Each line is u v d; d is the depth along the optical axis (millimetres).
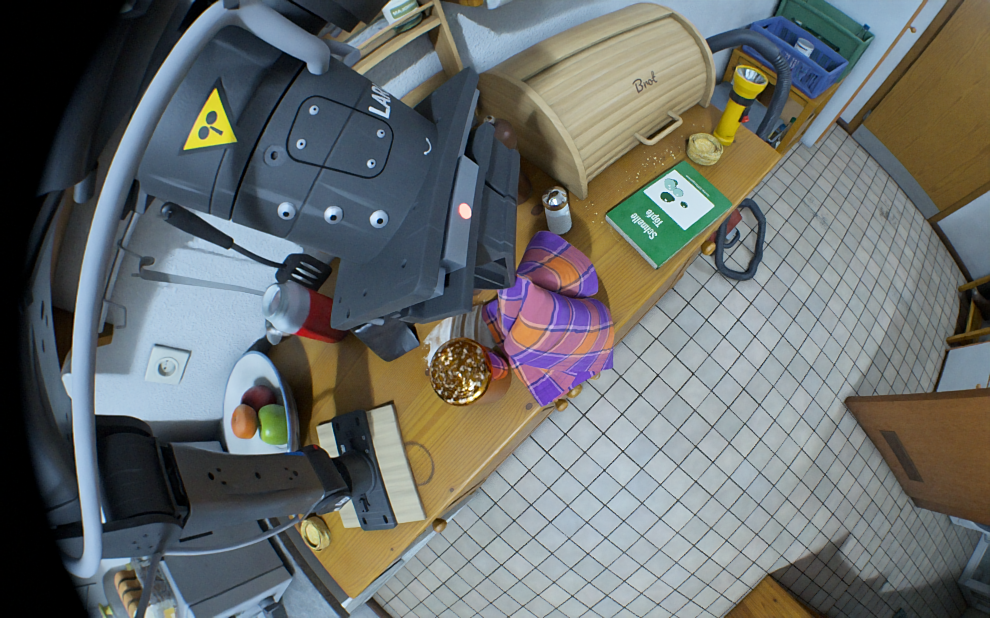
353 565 373
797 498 1203
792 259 1397
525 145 456
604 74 365
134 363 139
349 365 434
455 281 94
